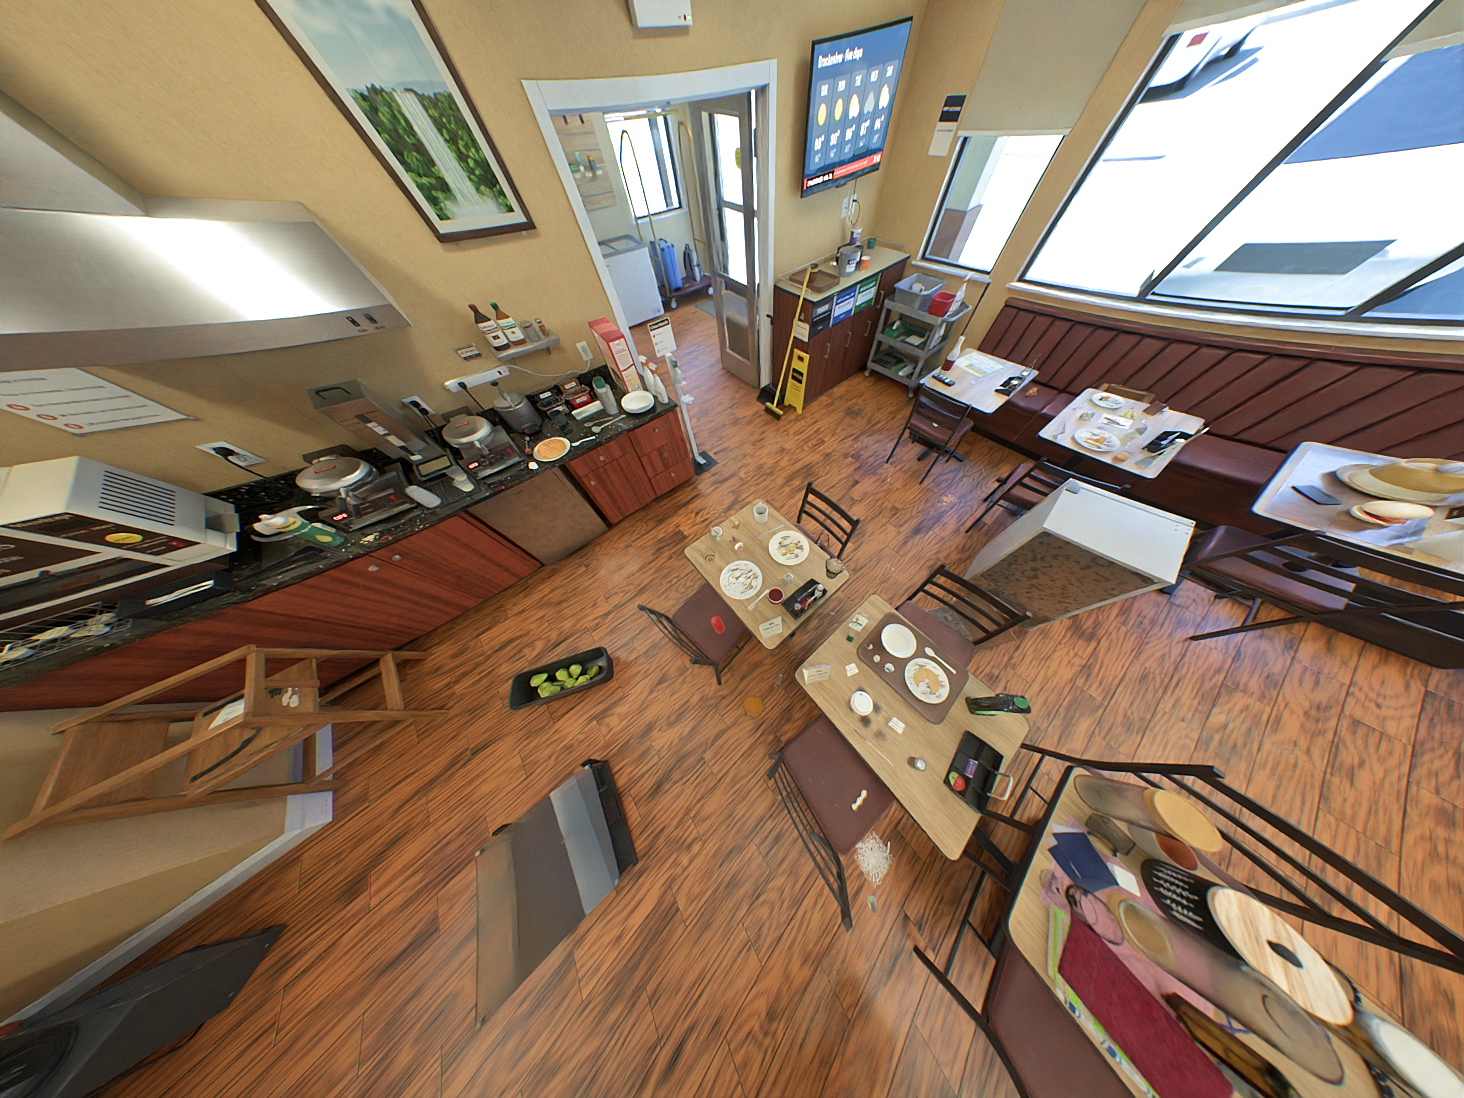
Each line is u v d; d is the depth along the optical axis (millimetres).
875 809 1339
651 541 2685
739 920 1519
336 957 1573
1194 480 2423
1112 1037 920
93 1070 1360
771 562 1708
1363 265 3556
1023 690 1991
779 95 2201
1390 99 3961
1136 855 1101
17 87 1212
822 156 2499
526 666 2153
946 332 3379
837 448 3254
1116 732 1881
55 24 1196
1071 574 1720
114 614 1488
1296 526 1744
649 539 2697
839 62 2253
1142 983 986
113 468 1520
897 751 1234
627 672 2108
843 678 1379
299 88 1348
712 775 1794
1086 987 949
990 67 2441
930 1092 1336
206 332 1240
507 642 2248
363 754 1941
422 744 1945
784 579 1604
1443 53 3890
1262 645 2137
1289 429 2331
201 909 1684
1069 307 2689
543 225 1817
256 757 1543
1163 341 2440
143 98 1266
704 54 1886
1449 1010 1512
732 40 1934
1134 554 1547
